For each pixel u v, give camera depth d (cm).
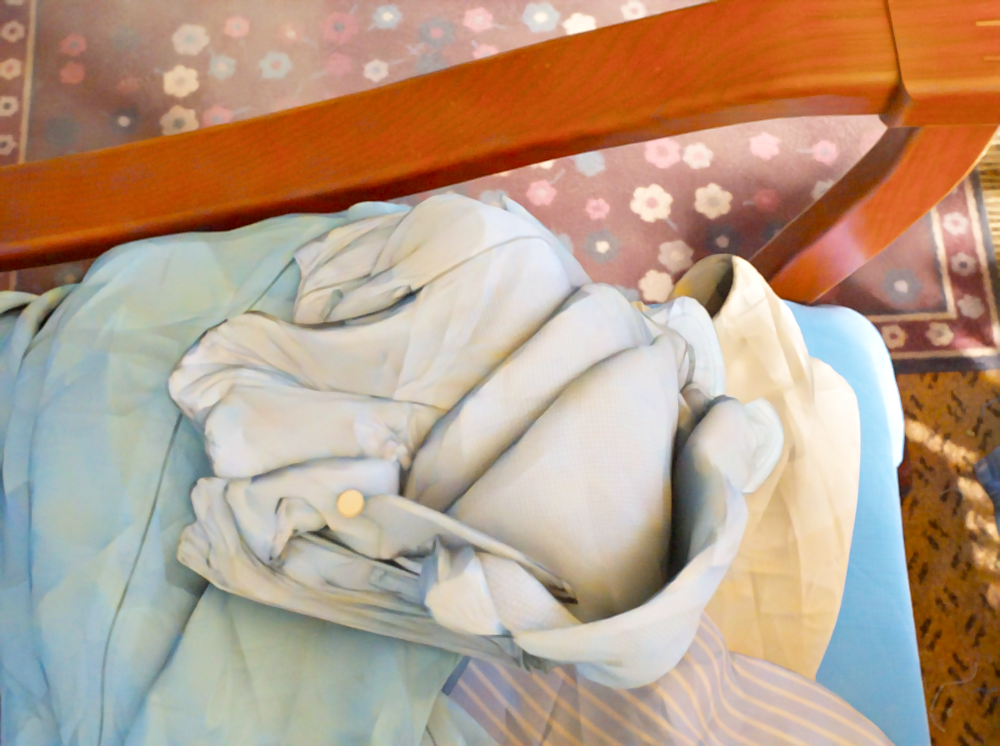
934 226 123.9
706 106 60.5
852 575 76.4
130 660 52.3
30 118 127.1
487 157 63.8
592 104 62.1
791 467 73.4
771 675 62.0
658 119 61.3
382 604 52.4
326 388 52.8
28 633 56.7
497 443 51.5
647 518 52.1
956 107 60.2
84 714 54.0
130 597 53.0
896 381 119.3
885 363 88.0
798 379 74.8
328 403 51.9
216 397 52.4
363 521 49.5
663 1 132.1
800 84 59.6
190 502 53.6
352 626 51.8
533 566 49.5
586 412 52.1
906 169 70.4
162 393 54.2
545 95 63.1
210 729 50.8
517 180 125.2
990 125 62.4
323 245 57.4
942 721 109.2
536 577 49.9
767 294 76.6
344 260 56.5
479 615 47.4
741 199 124.7
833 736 61.0
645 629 47.3
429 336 53.1
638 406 53.6
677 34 61.8
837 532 74.2
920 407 118.5
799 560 72.7
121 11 131.2
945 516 115.1
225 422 51.5
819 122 127.6
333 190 66.3
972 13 60.5
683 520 54.9
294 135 67.9
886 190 72.6
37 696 56.8
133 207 69.6
